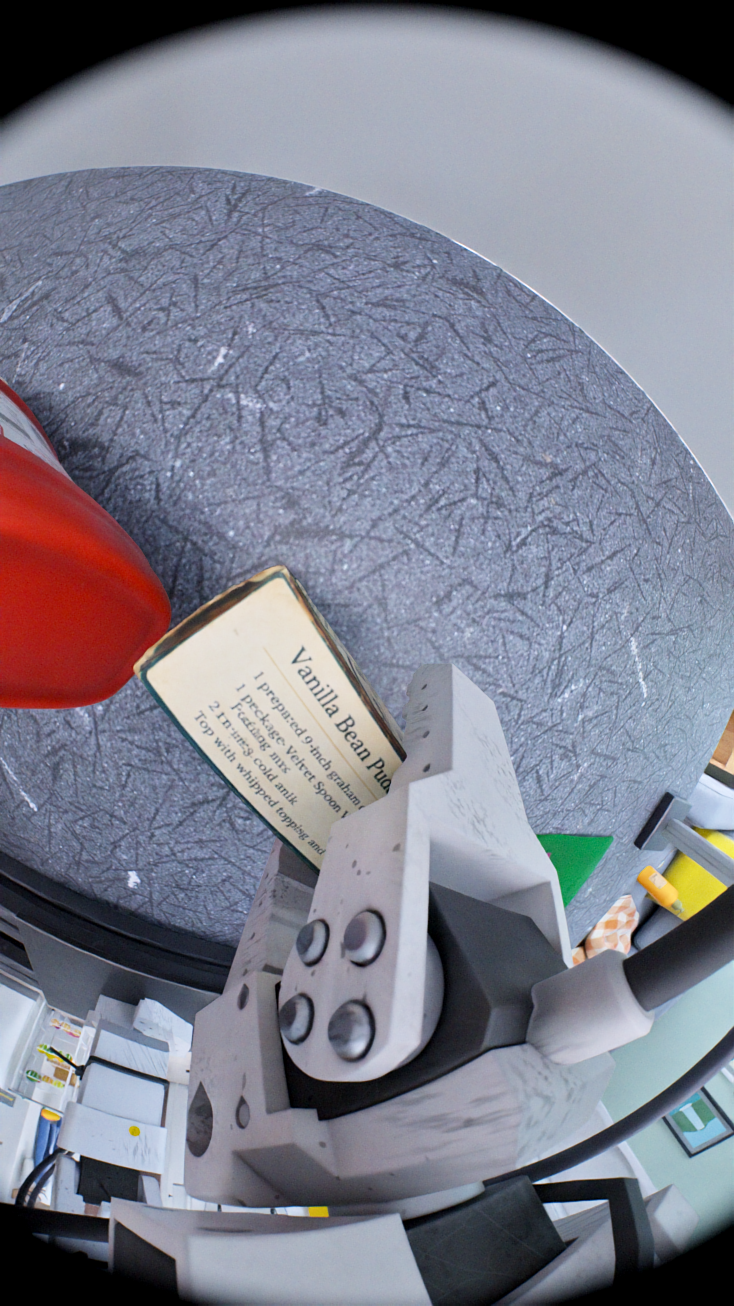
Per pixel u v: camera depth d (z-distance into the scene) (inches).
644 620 7.16
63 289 2.66
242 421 4.56
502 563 6.04
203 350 4.03
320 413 4.78
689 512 6.79
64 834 5.51
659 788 9.17
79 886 5.87
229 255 3.41
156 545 4.78
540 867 2.05
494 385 5.14
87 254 2.46
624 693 7.55
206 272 3.46
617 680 7.38
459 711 2.66
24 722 4.81
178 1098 61.08
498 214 2.93
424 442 5.23
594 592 6.62
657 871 39.00
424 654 6.16
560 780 7.74
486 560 5.96
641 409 5.79
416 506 5.49
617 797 8.59
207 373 4.18
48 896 5.17
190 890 6.46
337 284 4.07
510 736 7.01
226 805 6.11
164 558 4.87
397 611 5.87
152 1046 3.91
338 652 2.31
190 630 2.07
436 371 4.90
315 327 4.29
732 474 5.84
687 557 7.09
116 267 2.86
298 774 2.43
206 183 2.40
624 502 6.28
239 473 4.79
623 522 6.39
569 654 6.85
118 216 2.21
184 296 3.55
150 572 2.89
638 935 41.74
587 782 8.02
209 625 2.06
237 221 3.10
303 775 2.44
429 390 4.98
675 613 7.40
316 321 4.26
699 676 8.32
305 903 3.01
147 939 5.97
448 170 2.19
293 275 3.85
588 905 10.21
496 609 6.23
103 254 2.60
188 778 5.83
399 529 5.53
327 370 4.58
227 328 3.98
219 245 3.27
